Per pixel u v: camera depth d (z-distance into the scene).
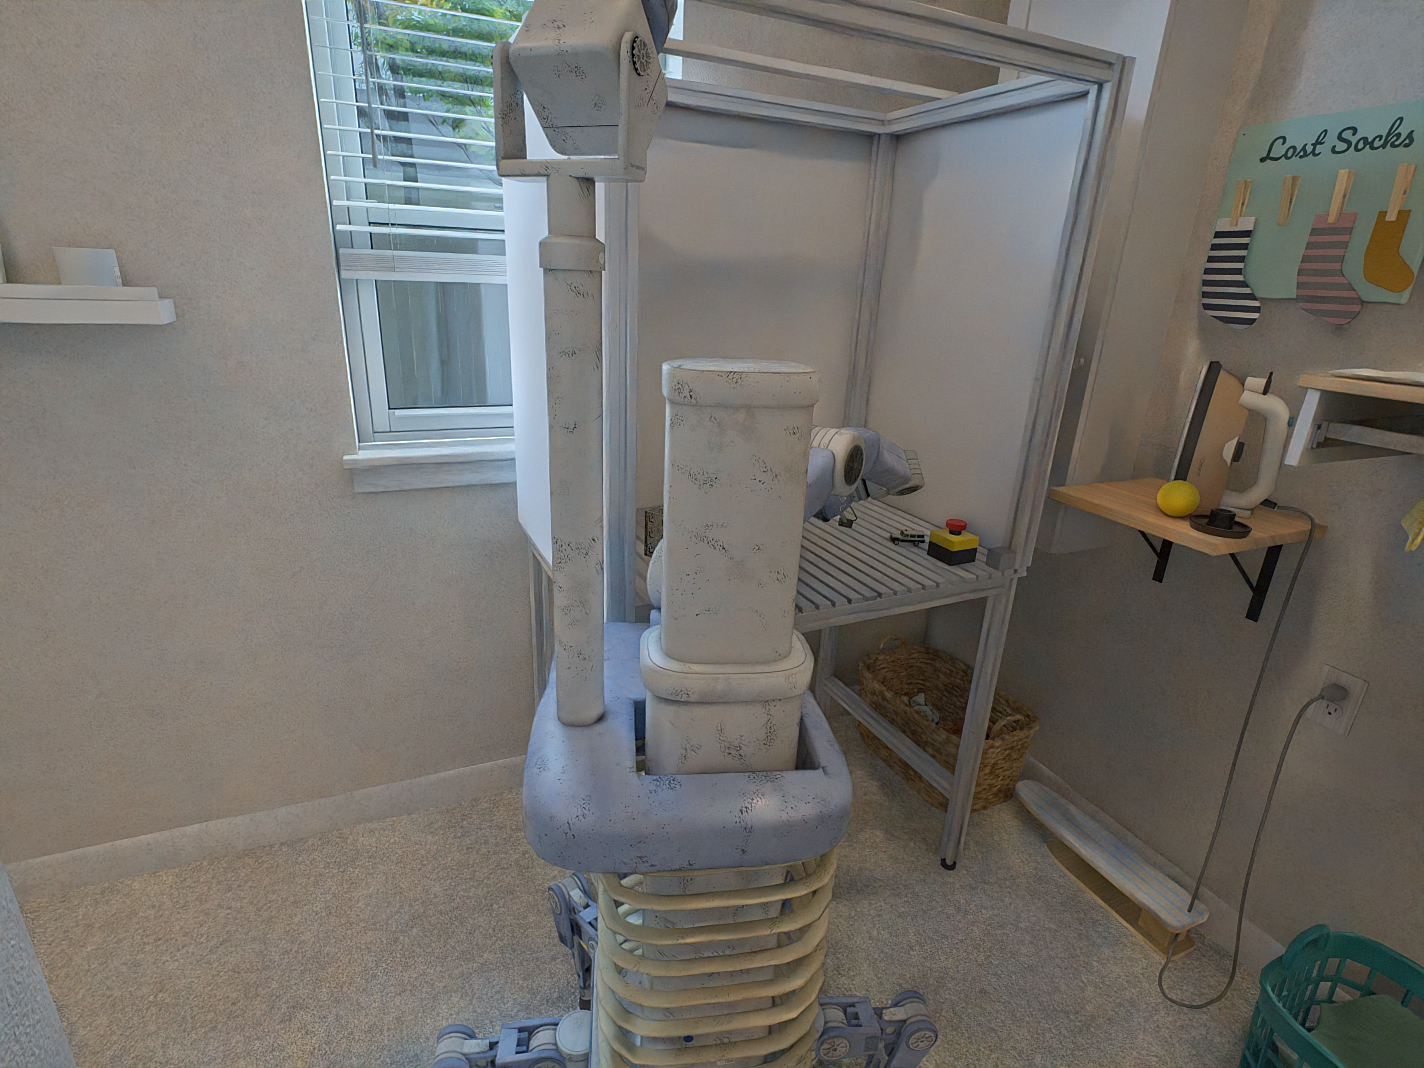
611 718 0.791
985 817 1.884
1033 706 1.966
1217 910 1.543
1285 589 1.373
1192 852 1.593
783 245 1.650
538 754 0.736
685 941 0.741
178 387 1.351
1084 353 1.492
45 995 0.407
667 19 0.643
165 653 1.490
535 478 1.390
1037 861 1.747
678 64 1.524
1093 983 1.445
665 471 0.674
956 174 1.505
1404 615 1.213
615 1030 0.835
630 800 0.676
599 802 0.672
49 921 1.482
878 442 1.153
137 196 1.240
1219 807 1.528
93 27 1.153
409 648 1.690
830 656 2.084
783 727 0.727
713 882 0.779
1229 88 1.378
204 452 1.402
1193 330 1.483
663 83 0.645
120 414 1.330
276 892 1.572
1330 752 1.331
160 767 1.560
